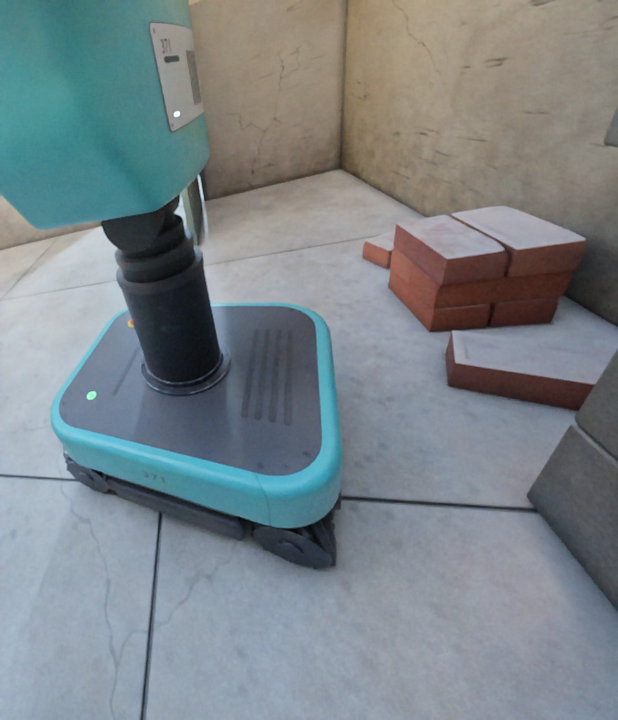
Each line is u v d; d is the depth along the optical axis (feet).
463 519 1.727
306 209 5.668
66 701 1.612
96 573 2.033
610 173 2.230
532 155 2.749
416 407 2.286
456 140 3.562
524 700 1.247
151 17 1.039
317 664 1.471
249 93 6.519
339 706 1.361
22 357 4.428
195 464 1.629
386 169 5.076
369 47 5.037
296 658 1.504
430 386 2.381
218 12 5.950
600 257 2.364
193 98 1.378
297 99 6.405
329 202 5.621
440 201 3.962
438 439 2.078
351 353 2.838
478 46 3.111
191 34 1.396
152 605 1.833
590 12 2.206
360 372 2.654
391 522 1.806
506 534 1.633
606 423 1.278
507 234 2.461
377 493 1.937
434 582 1.571
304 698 1.404
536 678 1.278
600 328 2.359
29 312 5.578
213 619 1.697
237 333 2.350
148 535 2.123
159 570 1.946
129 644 1.715
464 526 1.703
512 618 1.414
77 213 1.300
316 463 1.462
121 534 2.178
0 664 1.806
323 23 5.731
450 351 2.396
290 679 1.459
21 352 4.546
